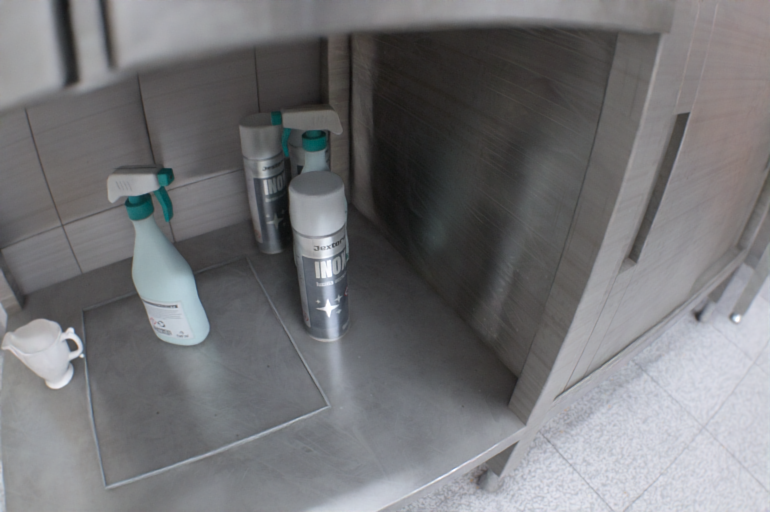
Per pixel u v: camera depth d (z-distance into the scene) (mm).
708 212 538
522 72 437
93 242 729
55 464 432
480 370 617
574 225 392
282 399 564
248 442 510
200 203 819
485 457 532
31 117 546
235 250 794
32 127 555
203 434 510
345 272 598
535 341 486
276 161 697
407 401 574
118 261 752
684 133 370
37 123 558
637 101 296
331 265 566
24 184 592
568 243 404
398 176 728
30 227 635
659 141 347
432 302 718
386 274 764
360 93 753
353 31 163
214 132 758
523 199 499
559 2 181
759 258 923
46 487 403
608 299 473
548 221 475
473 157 552
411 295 728
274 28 130
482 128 520
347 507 456
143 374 569
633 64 287
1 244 610
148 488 440
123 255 780
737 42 343
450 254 665
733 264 833
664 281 572
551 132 432
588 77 370
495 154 516
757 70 408
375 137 754
